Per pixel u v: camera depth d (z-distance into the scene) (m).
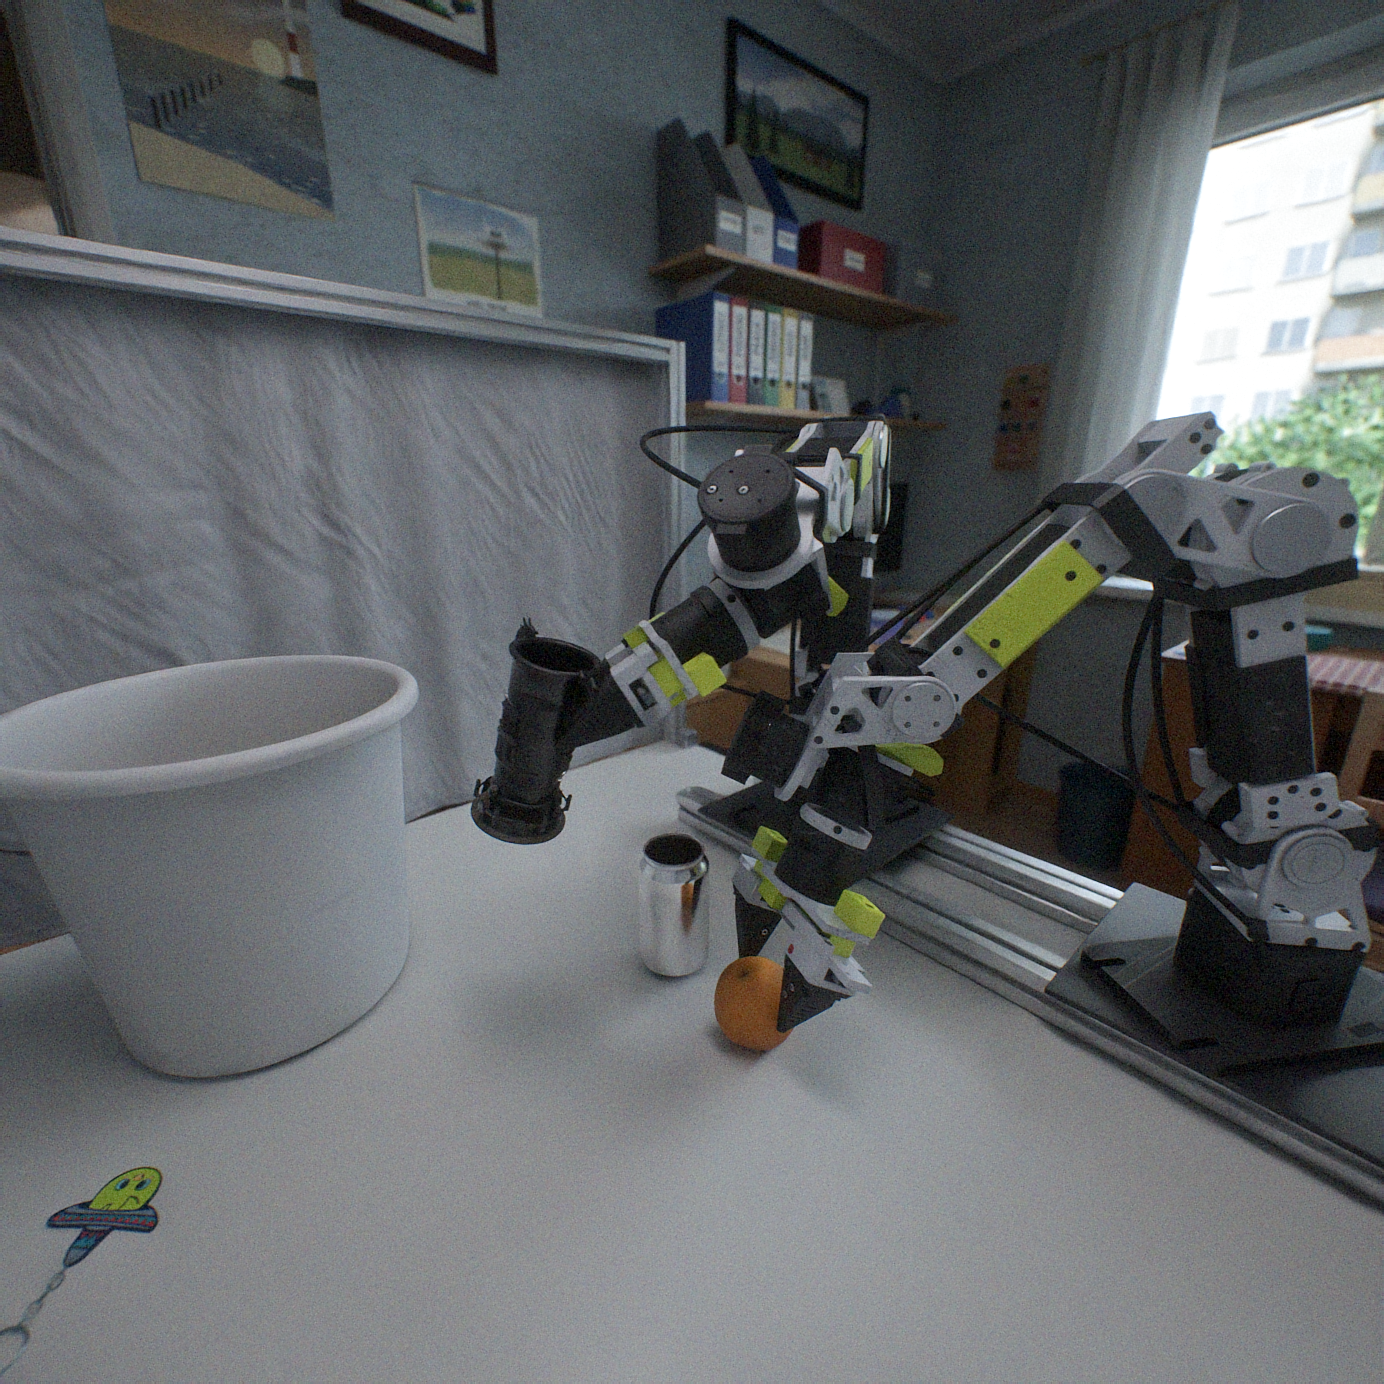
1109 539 0.430
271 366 0.705
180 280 0.616
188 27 1.108
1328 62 1.734
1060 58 2.040
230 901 0.466
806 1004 0.488
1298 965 0.475
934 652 0.525
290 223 1.254
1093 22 1.963
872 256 1.958
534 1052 0.545
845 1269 0.395
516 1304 0.379
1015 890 0.733
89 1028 0.571
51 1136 0.477
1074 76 2.022
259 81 1.180
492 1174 0.450
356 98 1.275
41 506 0.615
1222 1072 0.465
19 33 1.026
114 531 0.649
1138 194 1.895
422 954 0.659
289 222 1.253
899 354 2.499
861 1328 0.367
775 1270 0.395
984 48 2.161
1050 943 0.672
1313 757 0.449
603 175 1.618
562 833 0.884
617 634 1.089
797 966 0.486
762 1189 0.440
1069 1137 0.474
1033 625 0.449
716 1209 0.428
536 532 0.949
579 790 1.006
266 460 0.720
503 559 0.931
